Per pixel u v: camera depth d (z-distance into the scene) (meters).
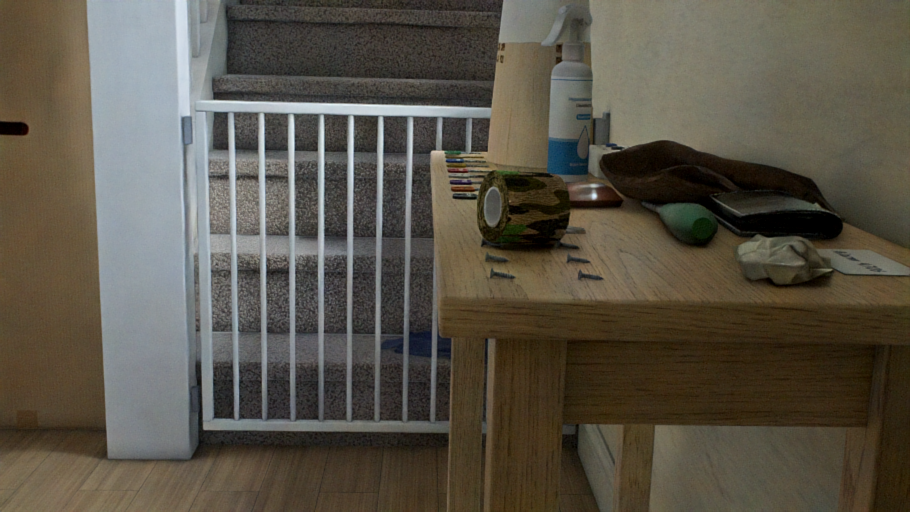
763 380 0.629
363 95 2.810
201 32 2.795
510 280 0.606
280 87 2.791
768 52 1.135
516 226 0.687
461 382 1.368
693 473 1.409
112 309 2.135
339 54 3.019
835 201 0.943
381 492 2.077
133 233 2.104
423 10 2.992
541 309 0.564
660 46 1.655
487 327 0.565
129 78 2.040
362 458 2.247
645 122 1.756
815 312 0.570
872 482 0.631
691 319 0.568
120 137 2.063
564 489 2.116
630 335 0.569
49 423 2.359
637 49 1.834
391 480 2.137
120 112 2.053
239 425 2.202
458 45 3.026
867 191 0.876
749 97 1.198
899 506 0.635
